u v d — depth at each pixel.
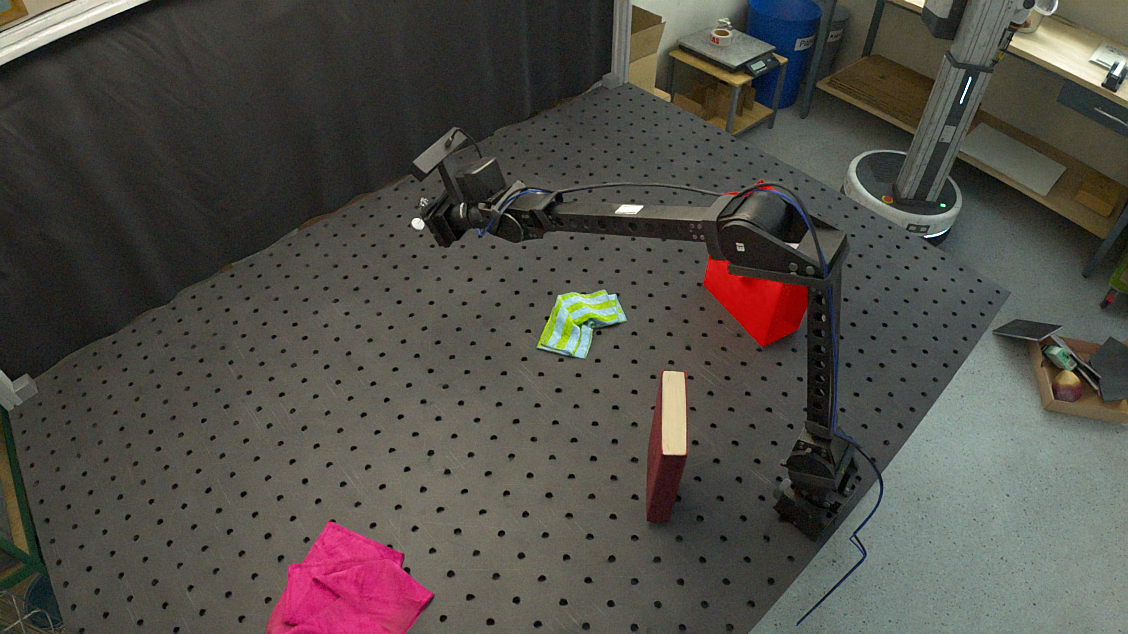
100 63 1.000
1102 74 2.268
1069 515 1.865
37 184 1.022
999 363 2.317
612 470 1.082
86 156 1.064
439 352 1.260
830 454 0.879
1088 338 2.392
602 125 1.822
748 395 1.197
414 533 1.003
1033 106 3.071
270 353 1.258
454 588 0.942
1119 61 2.343
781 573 0.950
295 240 1.496
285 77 1.286
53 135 1.001
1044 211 2.976
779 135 3.398
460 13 1.489
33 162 0.999
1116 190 2.645
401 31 1.421
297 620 0.891
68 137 1.020
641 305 1.342
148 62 1.065
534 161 1.701
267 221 1.445
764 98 3.553
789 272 0.712
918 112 3.082
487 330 1.298
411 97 1.547
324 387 1.201
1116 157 2.832
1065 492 1.924
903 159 2.808
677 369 1.227
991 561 1.784
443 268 1.423
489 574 0.958
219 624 0.886
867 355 1.243
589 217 0.903
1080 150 2.973
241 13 1.148
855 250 1.456
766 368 1.226
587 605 0.924
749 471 1.075
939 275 1.398
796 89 3.542
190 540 0.979
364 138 1.507
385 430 1.137
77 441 1.101
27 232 1.050
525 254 1.452
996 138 3.014
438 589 0.940
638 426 1.141
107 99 1.045
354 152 1.524
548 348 1.256
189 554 0.962
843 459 0.909
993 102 3.243
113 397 1.176
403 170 1.652
